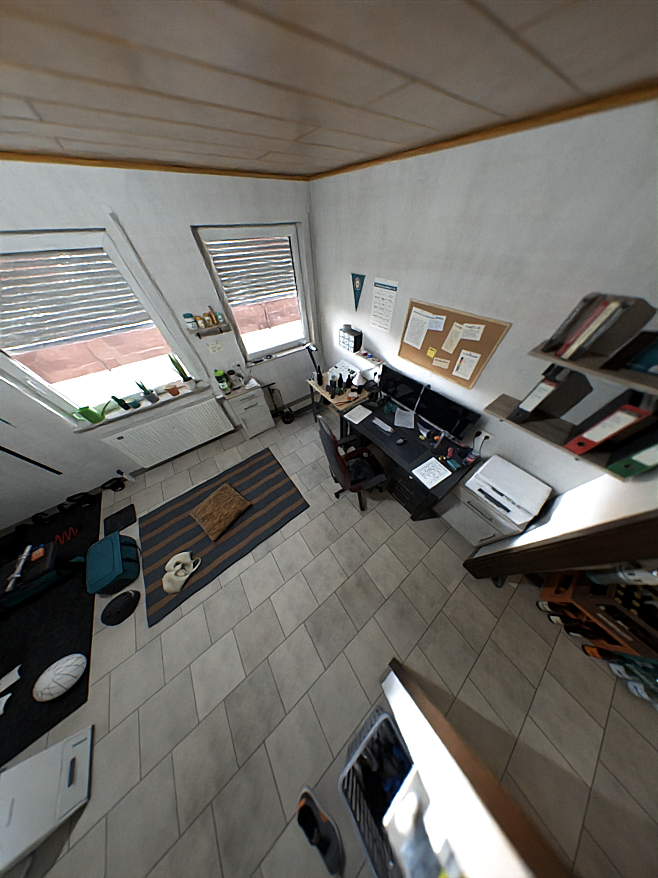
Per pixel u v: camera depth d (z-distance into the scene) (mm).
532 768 1167
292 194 1857
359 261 1861
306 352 3013
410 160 1231
